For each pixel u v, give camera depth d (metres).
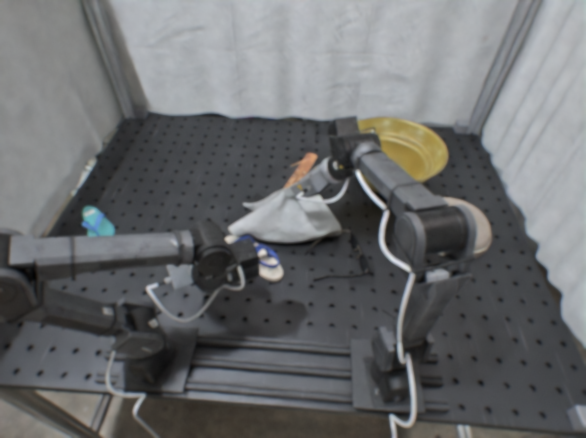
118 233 1.052
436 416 0.737
